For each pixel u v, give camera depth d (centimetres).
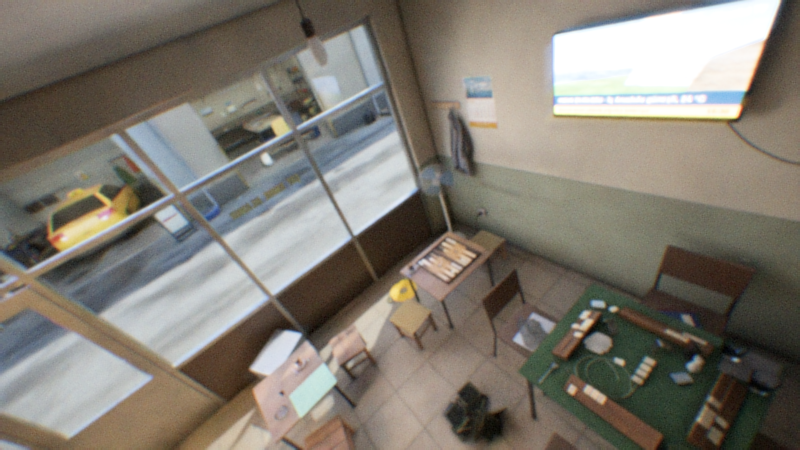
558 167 247.5
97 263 810.5
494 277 330.2
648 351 165.8
